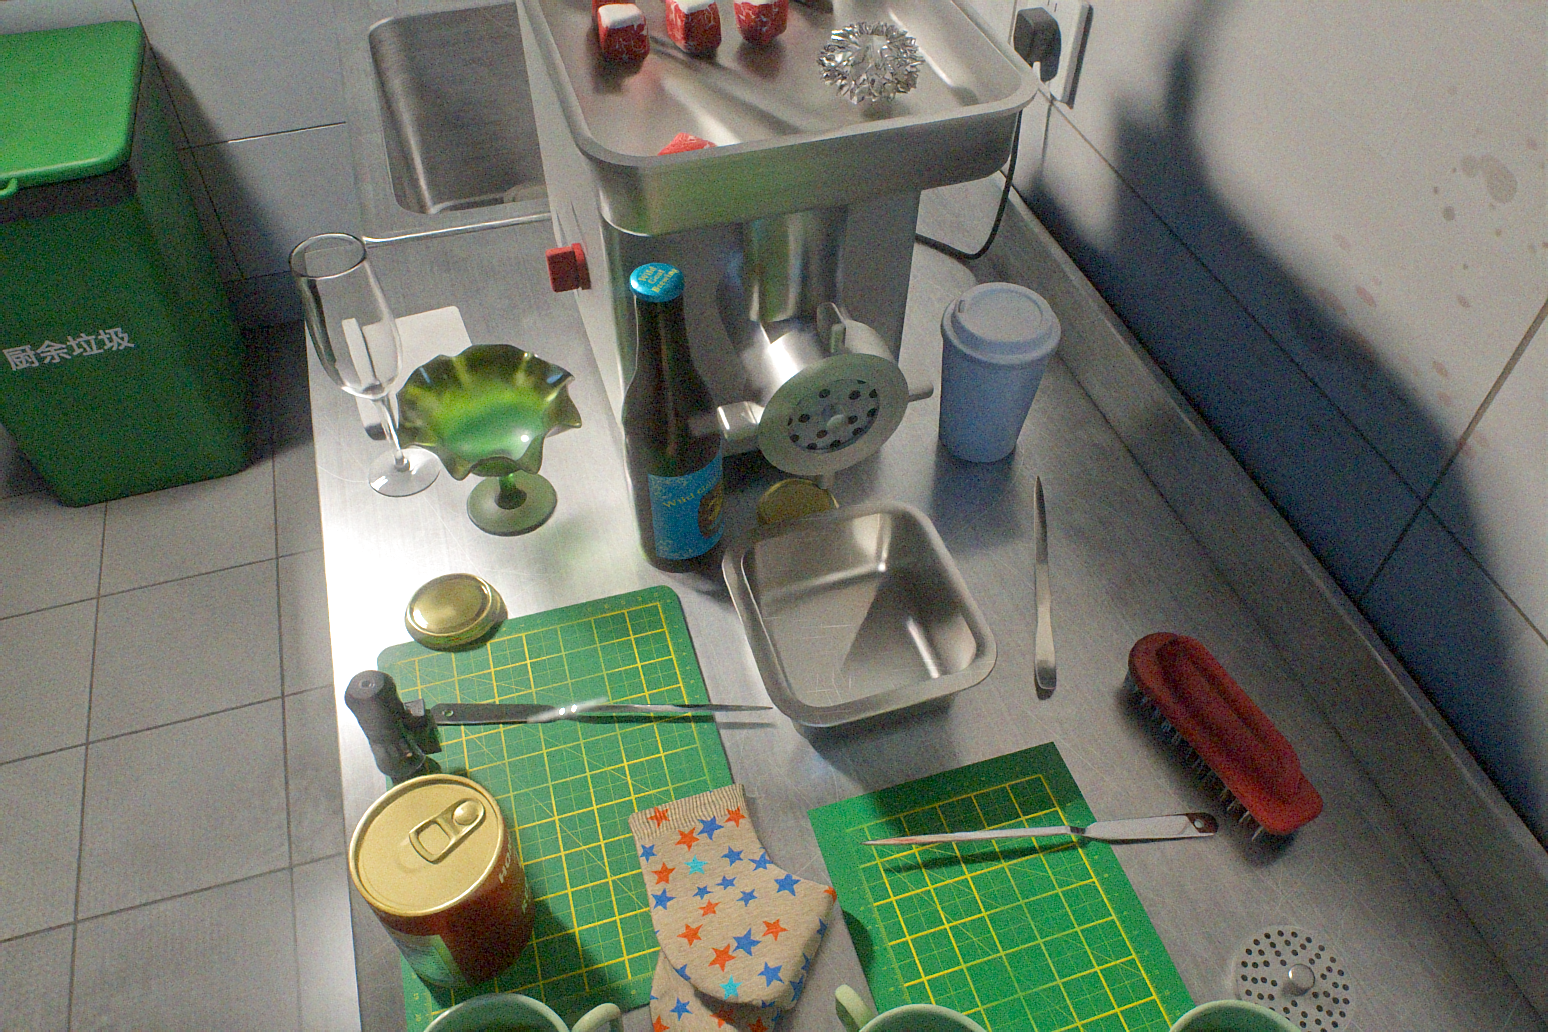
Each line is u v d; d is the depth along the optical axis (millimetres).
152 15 1856
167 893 1552
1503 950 664
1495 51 566
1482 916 676
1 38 1774
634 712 773
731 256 762
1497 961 670
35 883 1554
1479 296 612
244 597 1893
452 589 832
